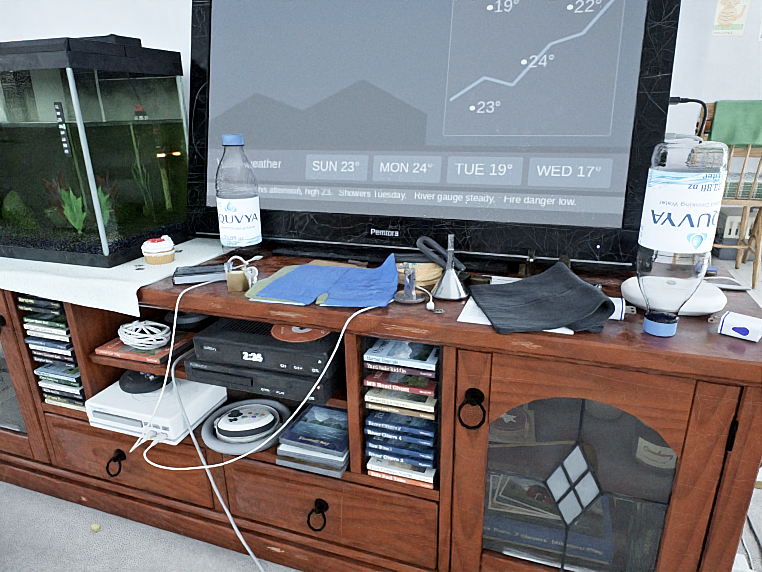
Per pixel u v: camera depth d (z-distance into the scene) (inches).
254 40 45.59
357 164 43.42
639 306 32.10
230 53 46.48
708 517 30.11
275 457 40.32
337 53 43.19
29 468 51.68
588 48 37.02
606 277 38.52
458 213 41.01
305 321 33.78
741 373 25.96
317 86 44.01
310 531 41.45
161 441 40.82
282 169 45.74
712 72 126.74
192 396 43.95
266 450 40.82
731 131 95.63
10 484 52.99
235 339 37.66
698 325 29.95
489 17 39.04
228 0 46.10
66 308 42.79
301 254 44.89
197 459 43.18
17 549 45.06
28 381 47.79
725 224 122.05
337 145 43.86
